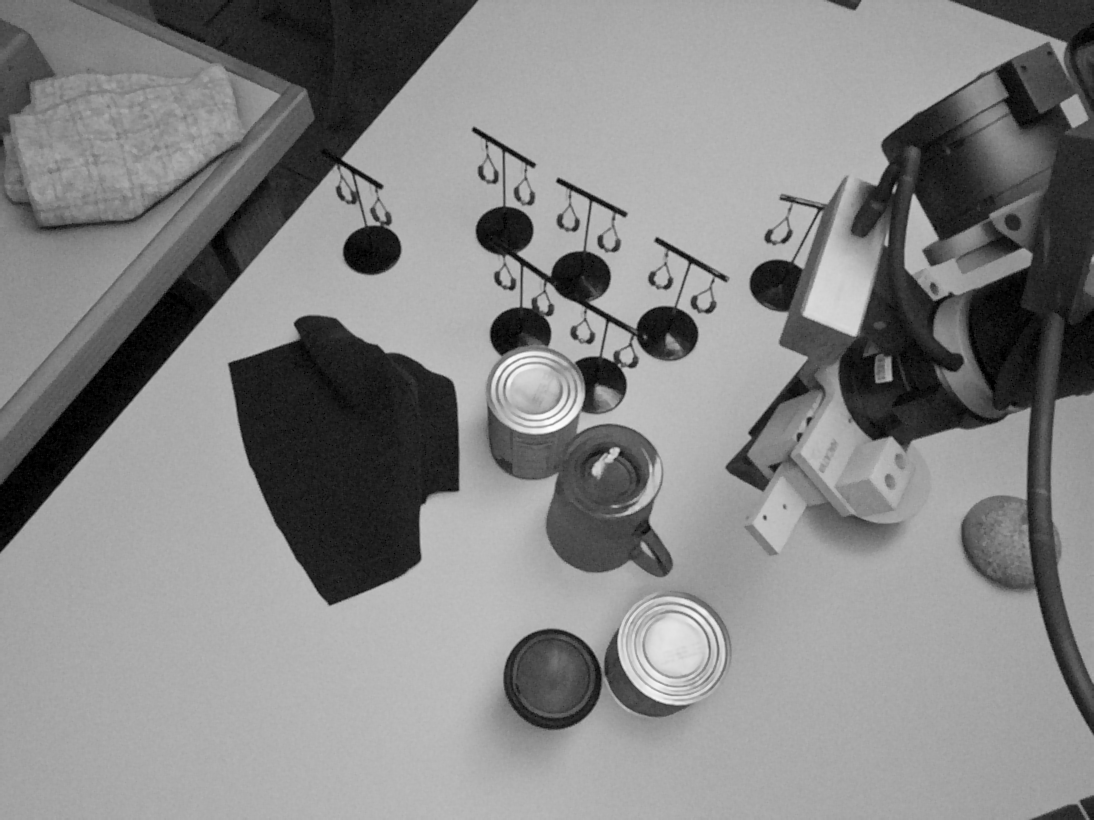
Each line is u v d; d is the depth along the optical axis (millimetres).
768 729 631
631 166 849
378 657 659
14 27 792
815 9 931
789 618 664
